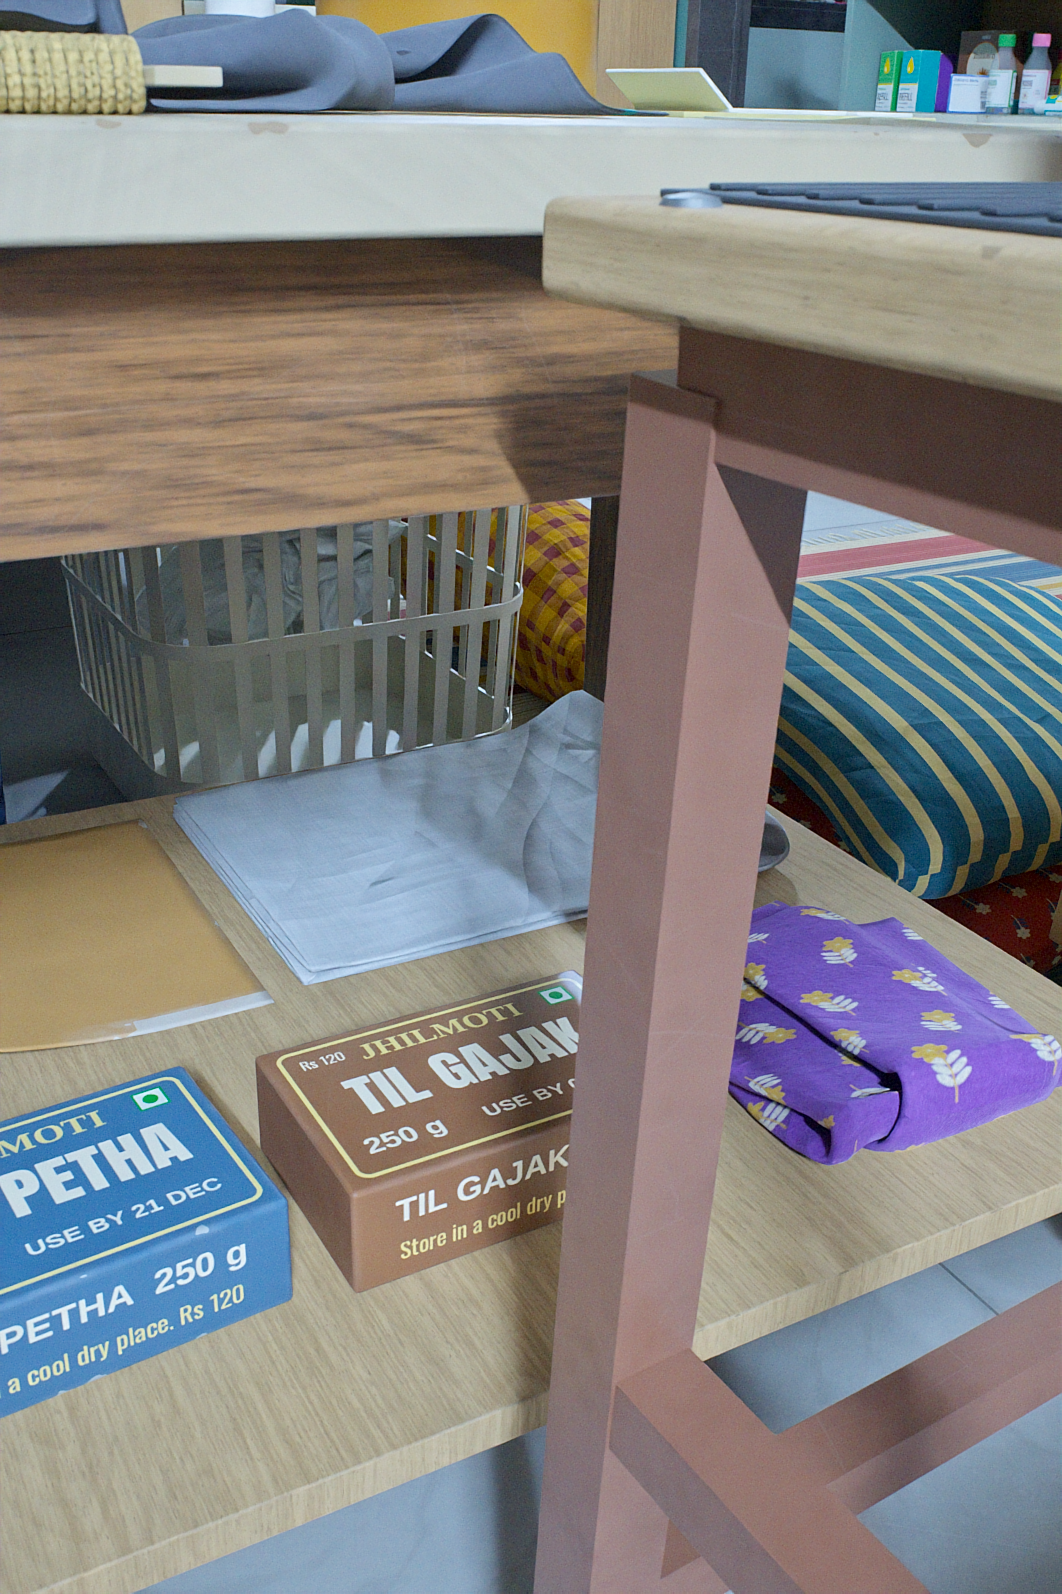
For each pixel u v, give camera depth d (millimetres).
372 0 521
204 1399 443
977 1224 524
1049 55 2665
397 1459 429
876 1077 563
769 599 259
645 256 224
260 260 280
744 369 230
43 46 253
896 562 1752
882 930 701
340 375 296
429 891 711
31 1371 433
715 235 210
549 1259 500
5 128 233
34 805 1115
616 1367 328
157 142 244
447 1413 440
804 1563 290
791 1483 307
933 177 318
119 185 243
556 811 795
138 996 638
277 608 977
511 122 285
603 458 331
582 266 237
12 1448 425
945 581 1101
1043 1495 575
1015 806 841
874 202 210
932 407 201
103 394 276
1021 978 669
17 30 273
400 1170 477
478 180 271
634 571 262
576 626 1175
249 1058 601
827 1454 416
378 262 291
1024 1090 564
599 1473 343
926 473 204
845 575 1698
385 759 844
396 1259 485
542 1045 542
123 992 640
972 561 1764
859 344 192
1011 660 983
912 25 2718
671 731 263
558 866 737
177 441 285
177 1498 411
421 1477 577
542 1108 508
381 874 726
